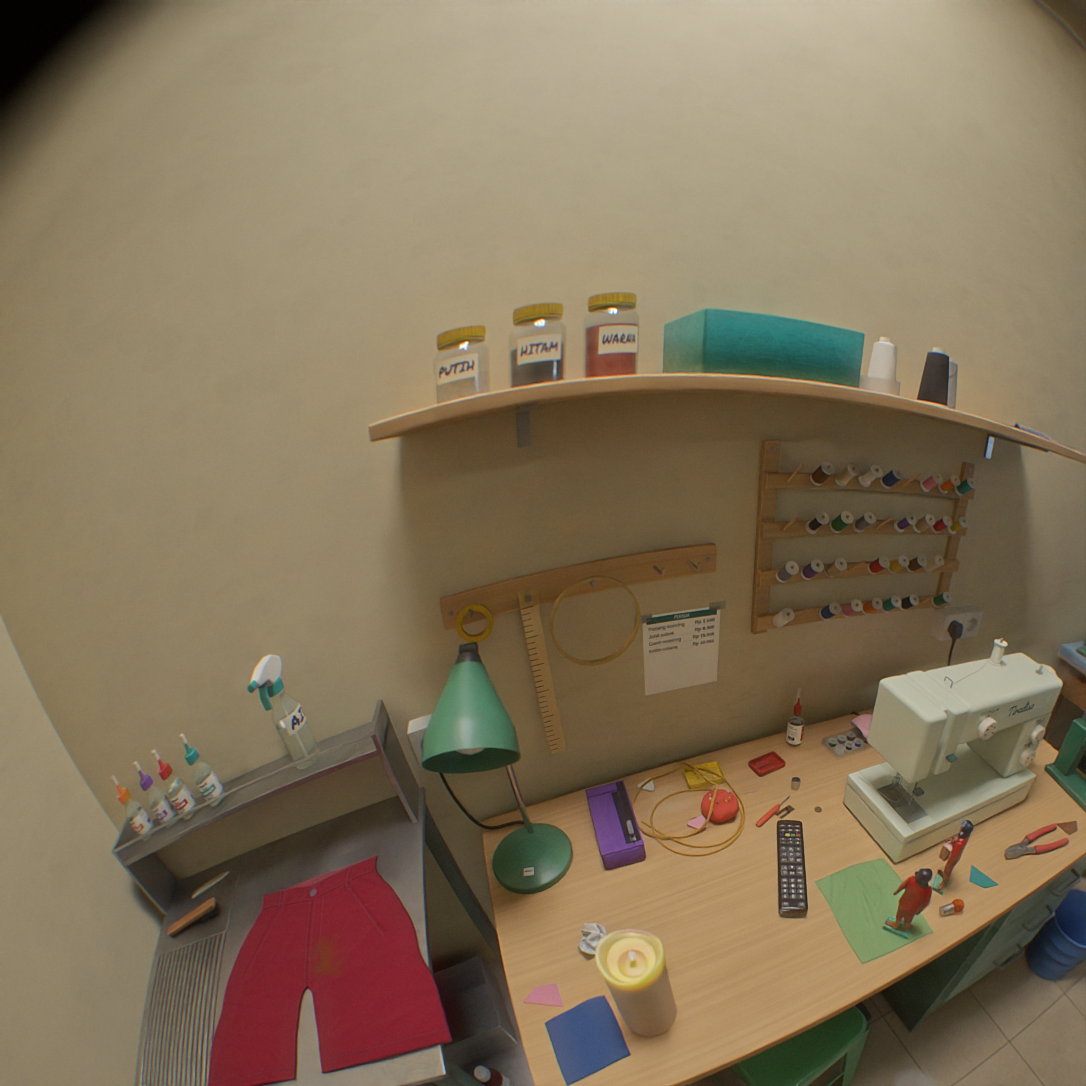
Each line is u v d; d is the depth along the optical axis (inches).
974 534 41.57
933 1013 55.65
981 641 52.24
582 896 30.49
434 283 11.96
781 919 30.58
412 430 14.16
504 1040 38.05
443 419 13.44
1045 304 26.13
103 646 9.11
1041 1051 51.32
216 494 11.38
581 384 15.43
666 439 25.20
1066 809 39.79
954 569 41.74
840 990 27.25
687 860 33.41
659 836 34.26
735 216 15.89
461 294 13.29
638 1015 22.22
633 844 32.02
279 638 19.01
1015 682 31.69
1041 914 45.51
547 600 27.69
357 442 15.70
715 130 10.47
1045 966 57.39
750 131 10.99
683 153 11.40
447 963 42.77
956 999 57.05
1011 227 19.65
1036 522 44.17
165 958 15.19
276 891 22.10
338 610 20.75
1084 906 58.01
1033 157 13.59
